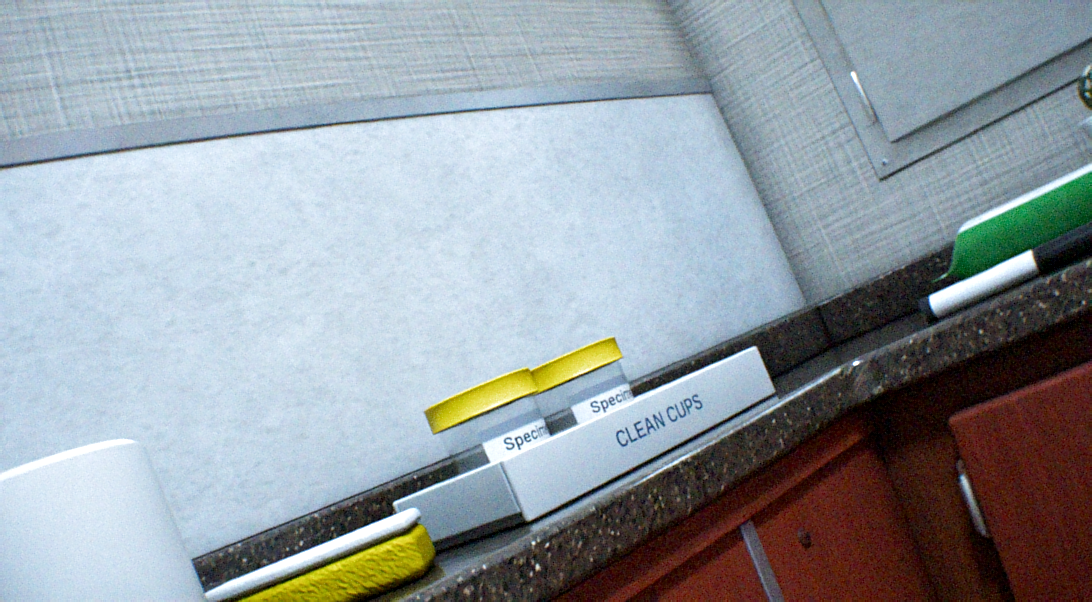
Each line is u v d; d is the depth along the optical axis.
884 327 0.969
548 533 0.482
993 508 0.666
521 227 0.829
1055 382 0.626
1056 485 0.635
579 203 0.887
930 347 0.674
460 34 0.867
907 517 0.729
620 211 0.921
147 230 0.608
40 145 0.573
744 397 0.693
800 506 0.646
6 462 0.502
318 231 0.695
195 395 0.593
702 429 0.652
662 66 1.060
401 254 0.737
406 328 0.717
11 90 0.575
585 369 0.634
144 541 0.391
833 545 0.656
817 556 0.640
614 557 0.505
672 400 0.642
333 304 0.683
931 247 0.989
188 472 0.573
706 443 0.584
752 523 0.604
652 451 0.614
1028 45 0.873
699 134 1.055
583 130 0.927
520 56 0.909
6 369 0.519
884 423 0.728
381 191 0.745
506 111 0.867
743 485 0.606
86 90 0.611
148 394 0.573
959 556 0.708
